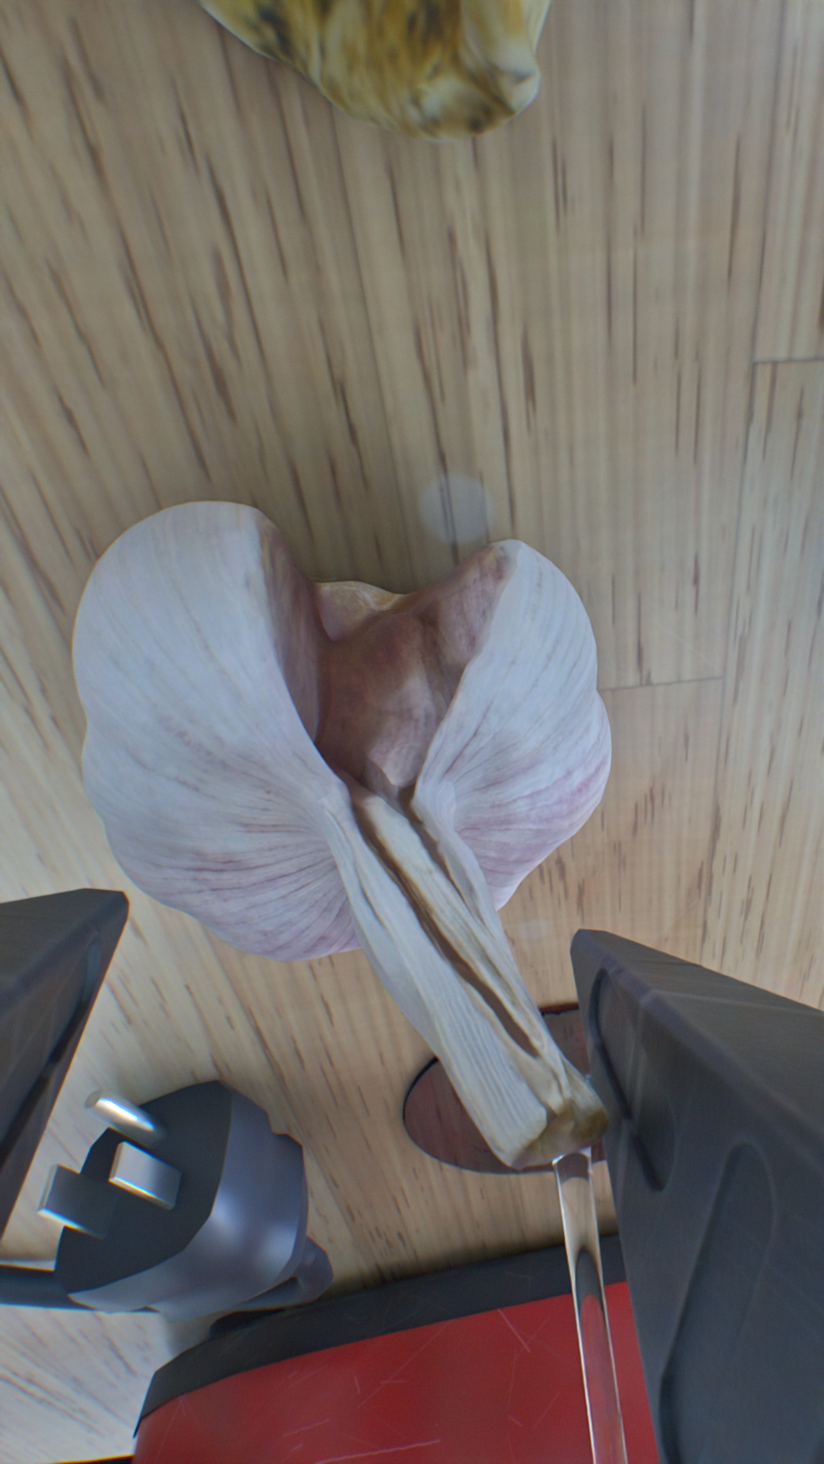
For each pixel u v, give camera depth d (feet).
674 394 0.336
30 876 0.420
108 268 0.276
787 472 0.366
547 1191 0.738
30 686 0.359
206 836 0.262
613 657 0.408
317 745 0.301
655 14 0.263
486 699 0.275
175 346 0.293
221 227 0.275
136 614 0.245
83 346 0.288
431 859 0.268
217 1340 0.733
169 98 0.254
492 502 0.349
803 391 0.346
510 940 0.521
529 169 0.282
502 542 0.314
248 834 0.265
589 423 0.337
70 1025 0.232
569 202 0.290
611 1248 0.769
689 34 0.268
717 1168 0.193
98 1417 0.850
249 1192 0.506
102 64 0.246
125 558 0.254
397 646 0.314
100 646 0.249
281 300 0.291
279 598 0.270
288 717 0.248
